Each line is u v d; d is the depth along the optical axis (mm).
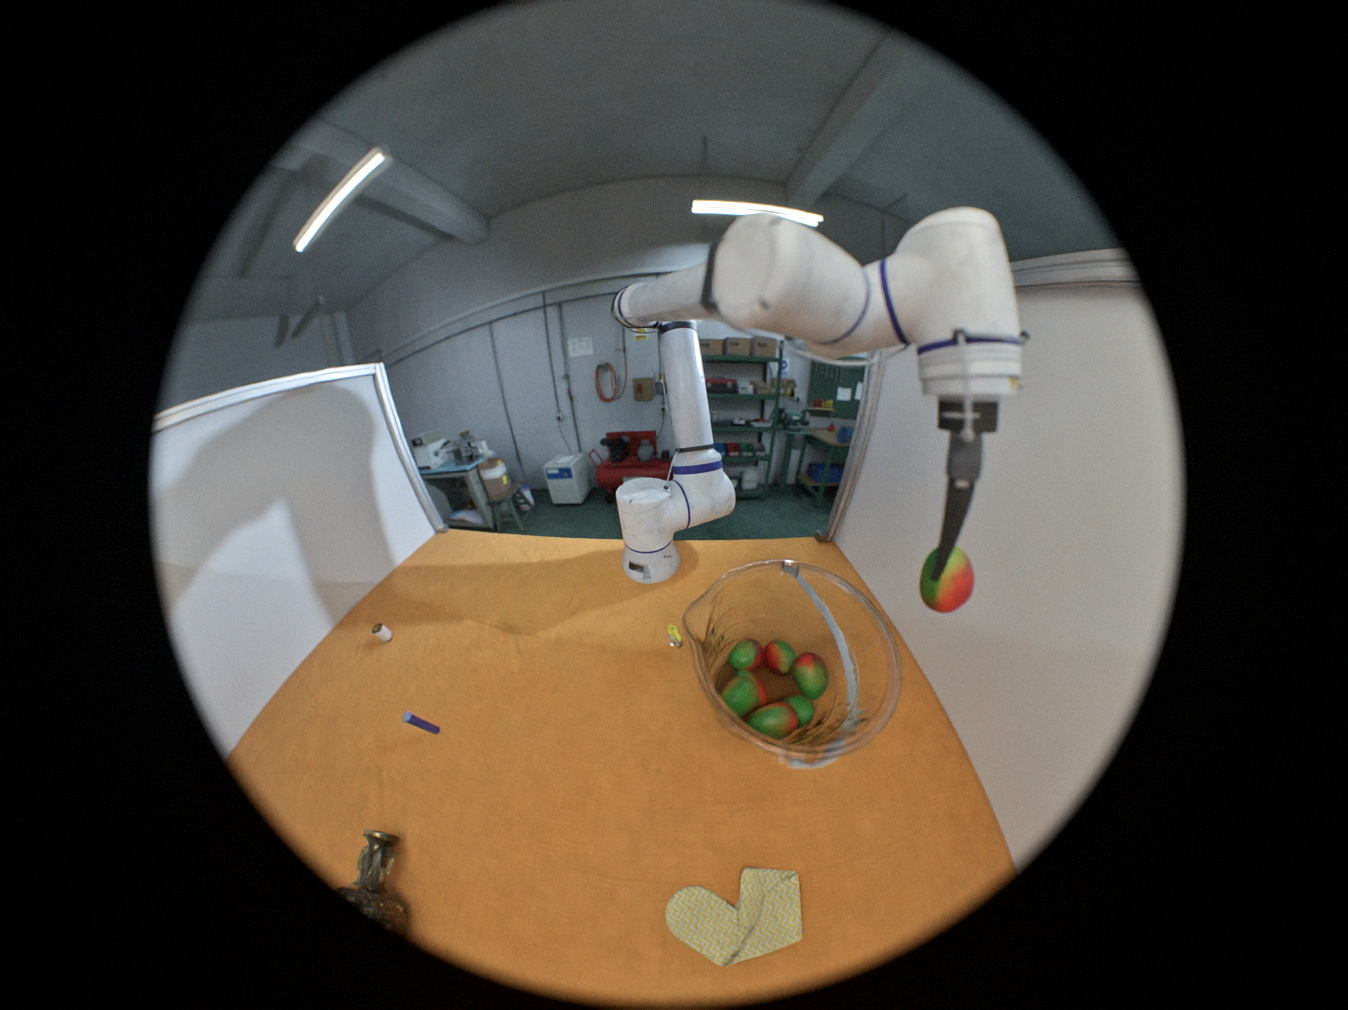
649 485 658
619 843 162
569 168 1128
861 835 117
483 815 157
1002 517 213
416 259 1565
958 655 251
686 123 755
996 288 62
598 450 2949
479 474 2089
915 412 412
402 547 721
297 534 299
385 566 627
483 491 2148
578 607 608
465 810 154
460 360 2337
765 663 421
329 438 409
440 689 341
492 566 740
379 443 616
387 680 310
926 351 136
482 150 648
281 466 251
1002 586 198
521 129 591
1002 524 213
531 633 522
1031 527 159
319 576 356
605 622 568
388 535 658
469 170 783
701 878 114
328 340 1566
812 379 2375
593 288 2026
